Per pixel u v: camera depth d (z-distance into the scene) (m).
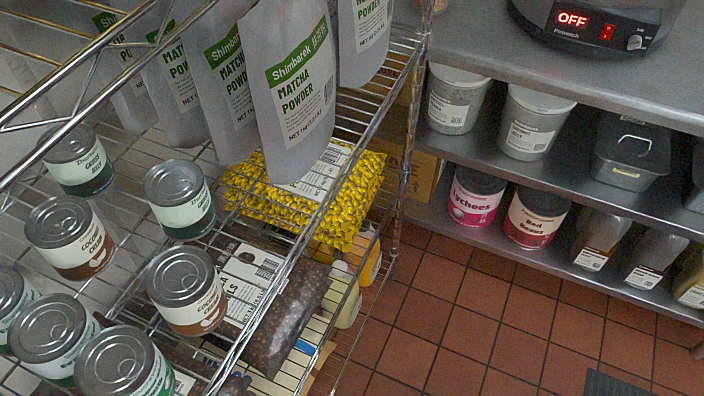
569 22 0.988
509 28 1.122
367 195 1.164
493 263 1.785
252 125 0.727
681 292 1.428
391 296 1.701
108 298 1.072
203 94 0.632
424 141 1.374
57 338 0.502
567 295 1.709
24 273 0.841
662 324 1.646
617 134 1.252
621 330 1.632
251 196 1.143
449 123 1.351
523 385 1.520
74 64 0.250
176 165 0.646
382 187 1.700
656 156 1.207
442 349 1.588
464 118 1.335
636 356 1.579
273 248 1.054
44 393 0.790
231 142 0.711
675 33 1.120
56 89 0.781
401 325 1.637
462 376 1.536
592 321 1.651
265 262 1.025
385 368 1.549
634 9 0.946
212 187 1.321
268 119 0.626
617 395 1.500
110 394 0.469
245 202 1.143
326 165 1.136
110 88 0.279
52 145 0.254
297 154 0.702
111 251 0.644
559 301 1.697
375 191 1.224
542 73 1.026
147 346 0.498
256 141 0.761
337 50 0.799
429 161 1.511
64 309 0.521
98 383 0.475
